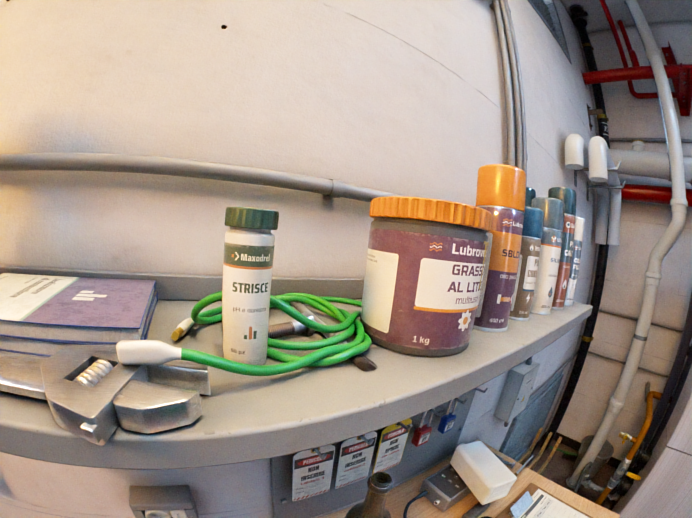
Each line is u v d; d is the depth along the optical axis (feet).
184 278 0.957
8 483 0.422
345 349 0.660
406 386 0.567
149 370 0.405
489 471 1.602
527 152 2.189
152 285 0.816
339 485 1.390
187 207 0.962
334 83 1.174
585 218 3.706
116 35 0.647
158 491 0.924
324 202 1.245
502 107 1.906
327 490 1.349
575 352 4.876
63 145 0.653
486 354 0.758
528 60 2.191
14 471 0.477
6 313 0.318
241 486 1.213
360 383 0.570
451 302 0.711
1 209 0.529
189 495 0.977
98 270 0.799
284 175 1.048
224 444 0.352
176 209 0.941
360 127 1.278
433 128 1.518
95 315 0.478
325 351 0.618
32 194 0.610
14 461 0.495
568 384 4.767
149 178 0.868
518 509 1.415
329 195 1.214
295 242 1.205
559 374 4.218
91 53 0.613
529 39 2.232
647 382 3.324
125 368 0.363
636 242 4.004
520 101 1.958
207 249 1.024
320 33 1.089
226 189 1.027
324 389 0.532
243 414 0.410
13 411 0.187
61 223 0.702
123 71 0.715
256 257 0.536
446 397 0.615
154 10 0.695
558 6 3.261
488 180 0.974
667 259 3.274
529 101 2.190
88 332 0.425
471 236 0.702
